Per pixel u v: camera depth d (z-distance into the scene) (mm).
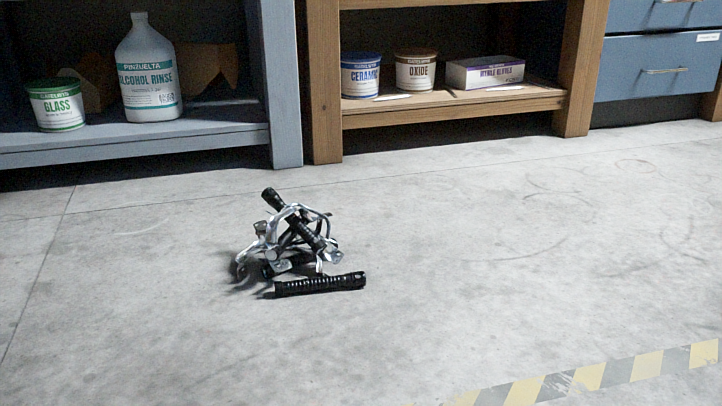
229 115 1732
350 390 896
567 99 1888
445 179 1634
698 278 1166
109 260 1256
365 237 1335
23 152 1529
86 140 1556
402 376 923
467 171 1685
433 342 997
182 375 931
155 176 1678
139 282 1177
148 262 1247
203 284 1167
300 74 2144
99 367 950
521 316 1060
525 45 2261
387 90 1894
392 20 2245
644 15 1833
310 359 962
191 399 883
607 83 1902
